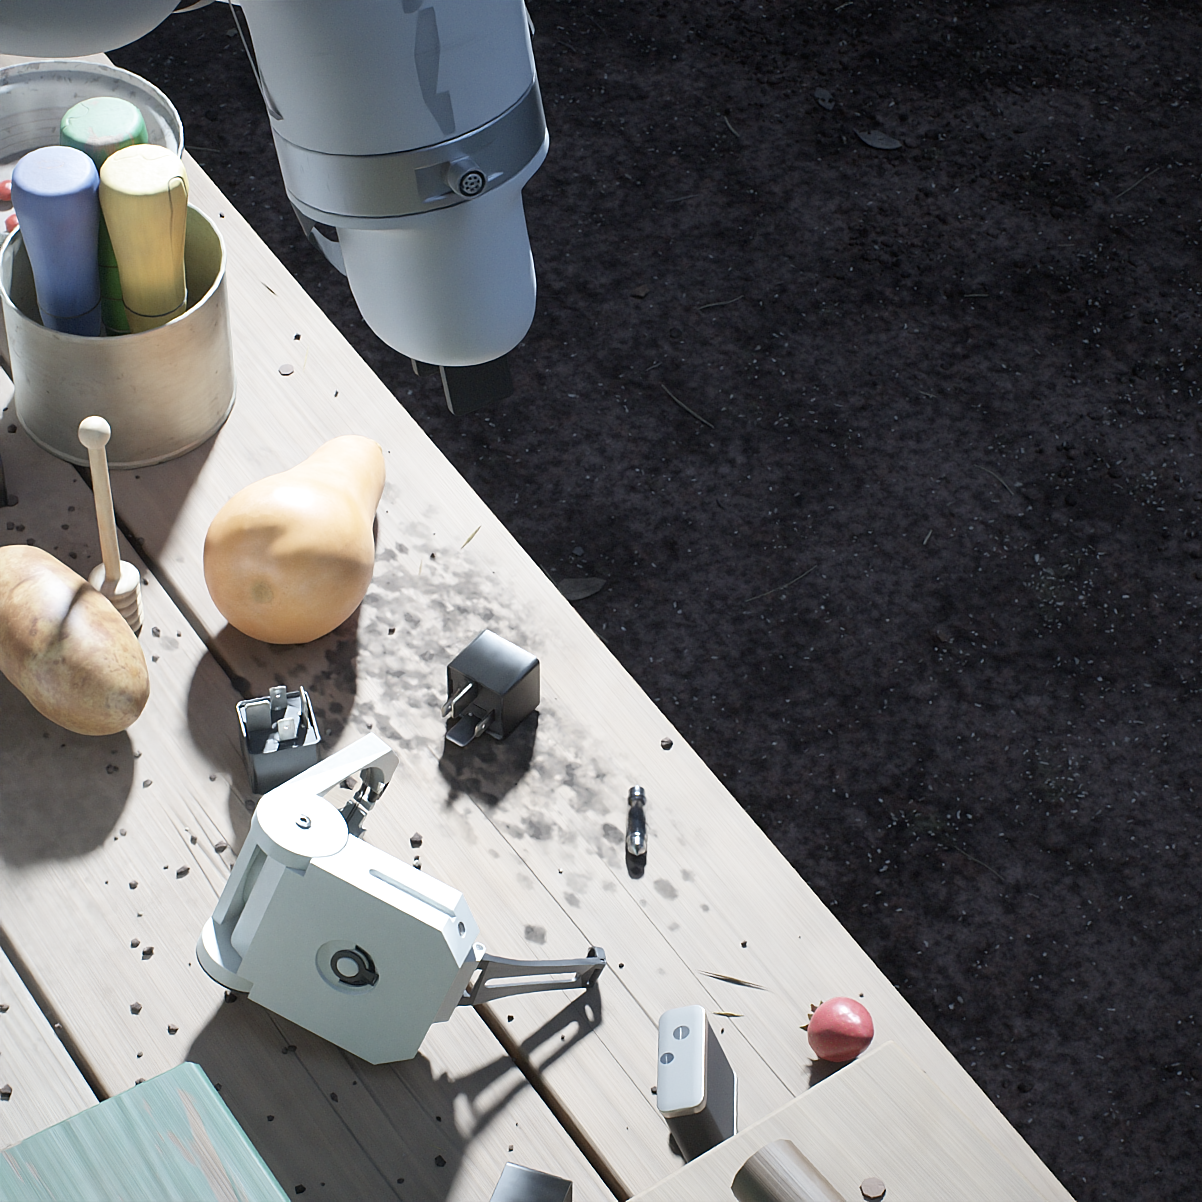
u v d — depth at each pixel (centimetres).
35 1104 122.2
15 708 135.1
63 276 139.4
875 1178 112.2
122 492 143.4
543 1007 125.6
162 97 155.3
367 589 135.9
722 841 131.0
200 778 132.8
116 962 126.6
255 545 133.3
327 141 94.8
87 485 145.3
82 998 125.5
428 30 92.6
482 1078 123.3
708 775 133.3
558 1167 120.8
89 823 131.2
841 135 282.6
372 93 93.3
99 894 128.8
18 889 128.9
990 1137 121.9
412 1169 120.6
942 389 262.1
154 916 128.1
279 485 134.3
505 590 139.9
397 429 146.2
